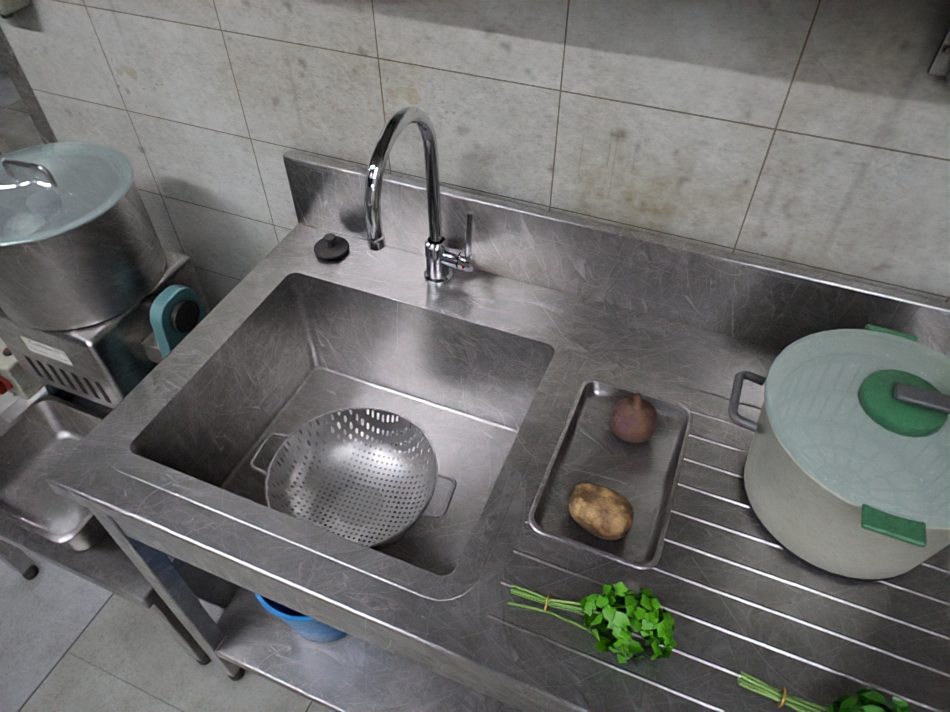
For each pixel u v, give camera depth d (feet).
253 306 3.872
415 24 3.273
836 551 2.594
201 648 5.023
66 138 4.936
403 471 4.108
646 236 3.505
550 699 2.442
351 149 3.962
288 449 3.832
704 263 3.442
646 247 3.512
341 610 2.682
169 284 4.374
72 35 4.209
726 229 3.373
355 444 4.074
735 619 2.625
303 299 4.241
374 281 4.018
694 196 3.319
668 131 3.147
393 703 4.392
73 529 4.105
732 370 3.520
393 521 3.793
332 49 3.549
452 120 3.560
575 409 3.254
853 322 3.341
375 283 4.005
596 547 2.830
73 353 4.061
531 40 3.105
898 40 2.558
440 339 3.990
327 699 4.410
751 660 2.520
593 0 2.883
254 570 2.782
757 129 2.984
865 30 2.577
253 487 4.036
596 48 3.016
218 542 2.861
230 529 2.903
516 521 2.923
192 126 4.345
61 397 5.137
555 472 3.064
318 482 3.955
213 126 4.272
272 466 3.705
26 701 5.026
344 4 3.347
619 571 2.764
